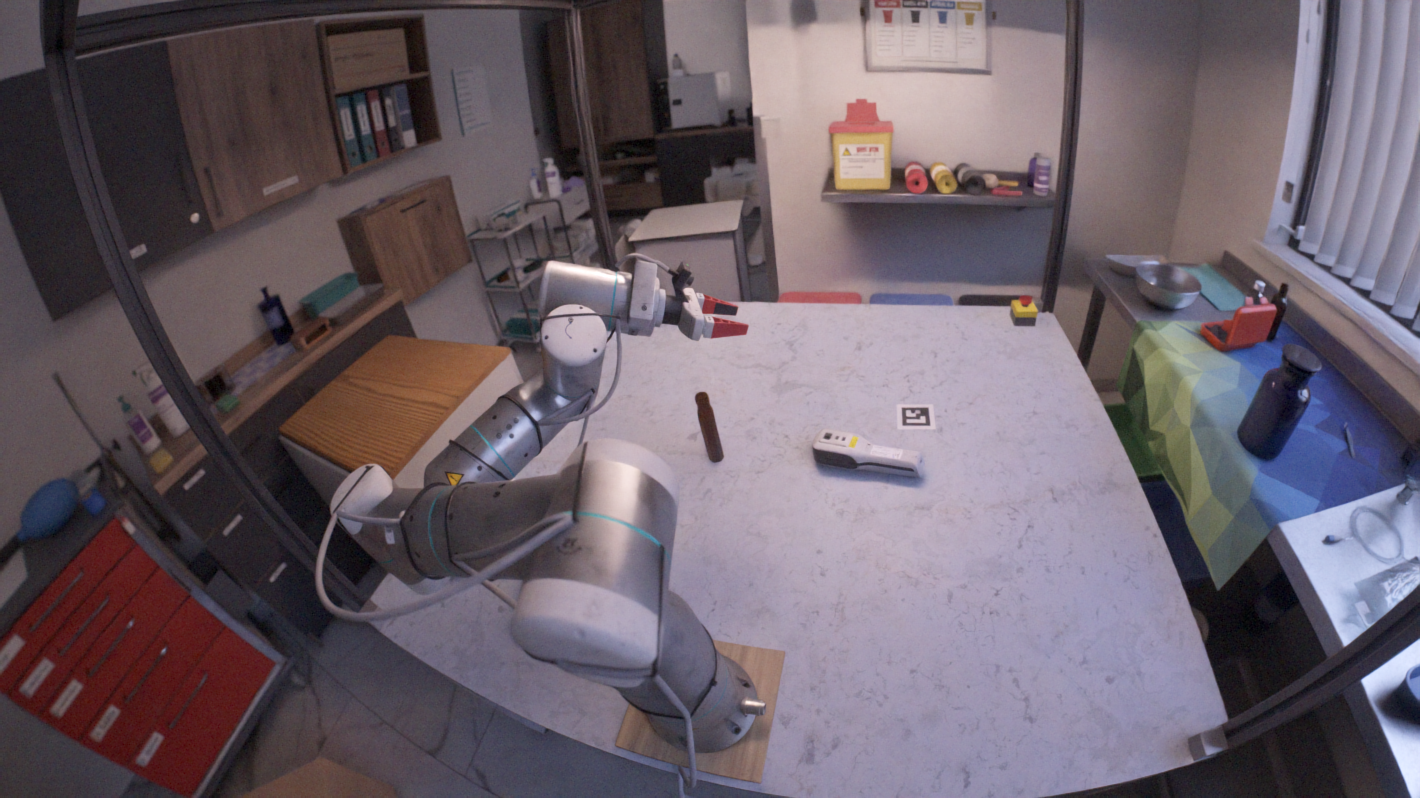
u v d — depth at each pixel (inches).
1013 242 72.89
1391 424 21.79
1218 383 31.43
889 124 61.08
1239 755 19.62
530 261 107.35
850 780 15.43
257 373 34.71
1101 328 78.02
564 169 207.38
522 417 23.05
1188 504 28.89
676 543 29.43
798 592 26.19
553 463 35.65
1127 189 65.91
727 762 16.00
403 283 64.76
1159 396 35.96
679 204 195.57
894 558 28.21
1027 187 65.35
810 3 59.43
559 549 11.12
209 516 20.83
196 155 22.87
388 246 60.78
